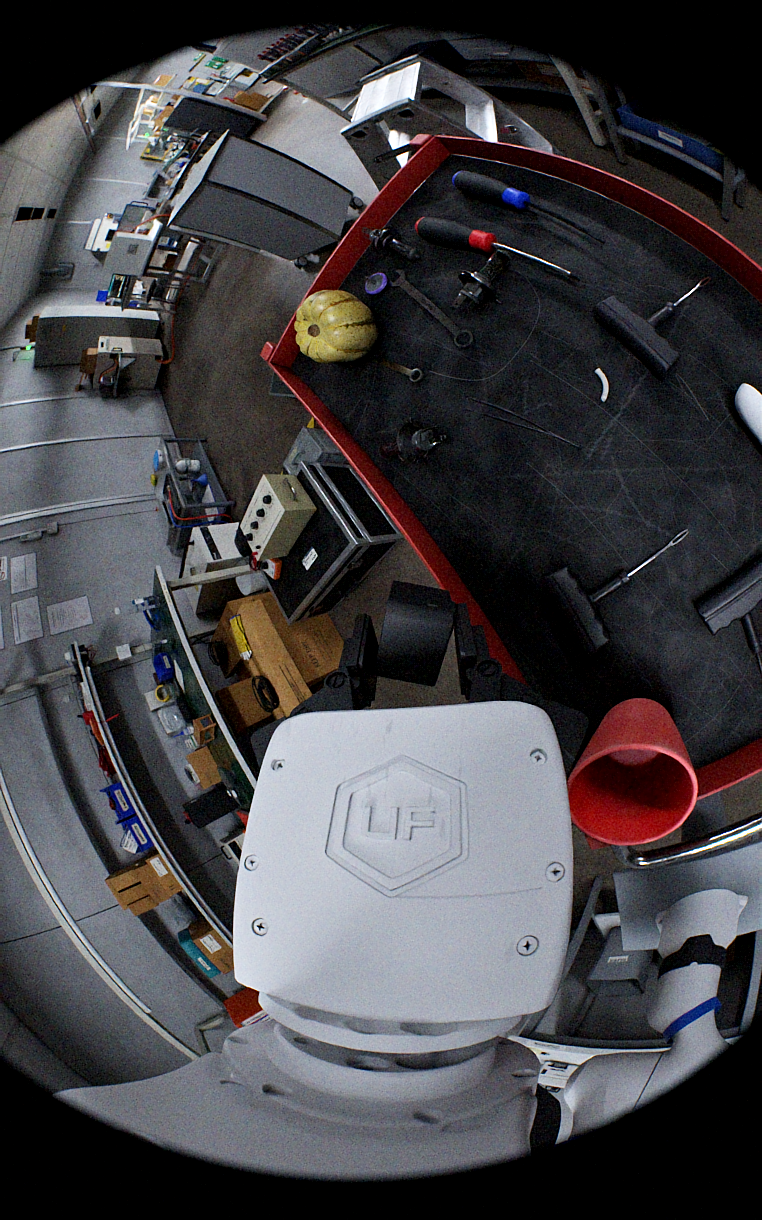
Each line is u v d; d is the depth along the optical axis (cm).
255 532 127.4
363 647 15.5
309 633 165.3
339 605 170.6
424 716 10.1
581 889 96.6
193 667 120.4
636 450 18.0
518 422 24.3
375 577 149.3
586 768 21.4
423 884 5.9
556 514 24.4
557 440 22.4
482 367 24.7
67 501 194.3
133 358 260.4
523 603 28.4
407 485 34.1
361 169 75.1
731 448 11.8
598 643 22.2
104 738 121.8
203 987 79.3
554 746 8.1
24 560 154.0
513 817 6.7
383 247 23.6
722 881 14.8
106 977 43.8
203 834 146.0
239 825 158.0
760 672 12.5
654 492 17.9
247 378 185.4
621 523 20.5
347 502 124.7
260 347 169.3
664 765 18.0
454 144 10.4
